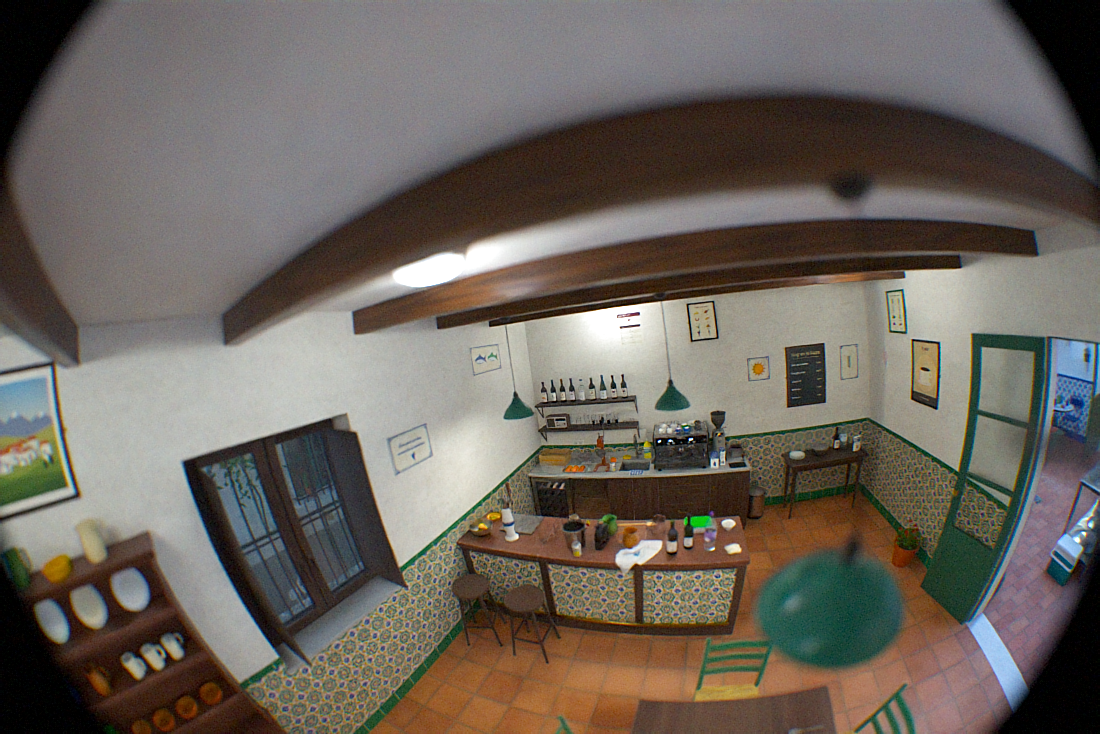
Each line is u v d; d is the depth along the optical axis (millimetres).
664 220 1069
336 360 1814
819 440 3265
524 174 508
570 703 1522
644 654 1897
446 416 2796
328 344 1765
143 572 445
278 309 840
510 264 1501
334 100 292
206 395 1011
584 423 4373
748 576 2461
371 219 643
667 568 1999
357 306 1820
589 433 4364
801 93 321
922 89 173
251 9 96
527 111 428
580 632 2276
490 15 225
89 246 186
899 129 254
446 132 447
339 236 690
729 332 3600
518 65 319
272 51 165
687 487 3388
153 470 678
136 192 203
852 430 3073
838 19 145
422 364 2584
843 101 292
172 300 685
